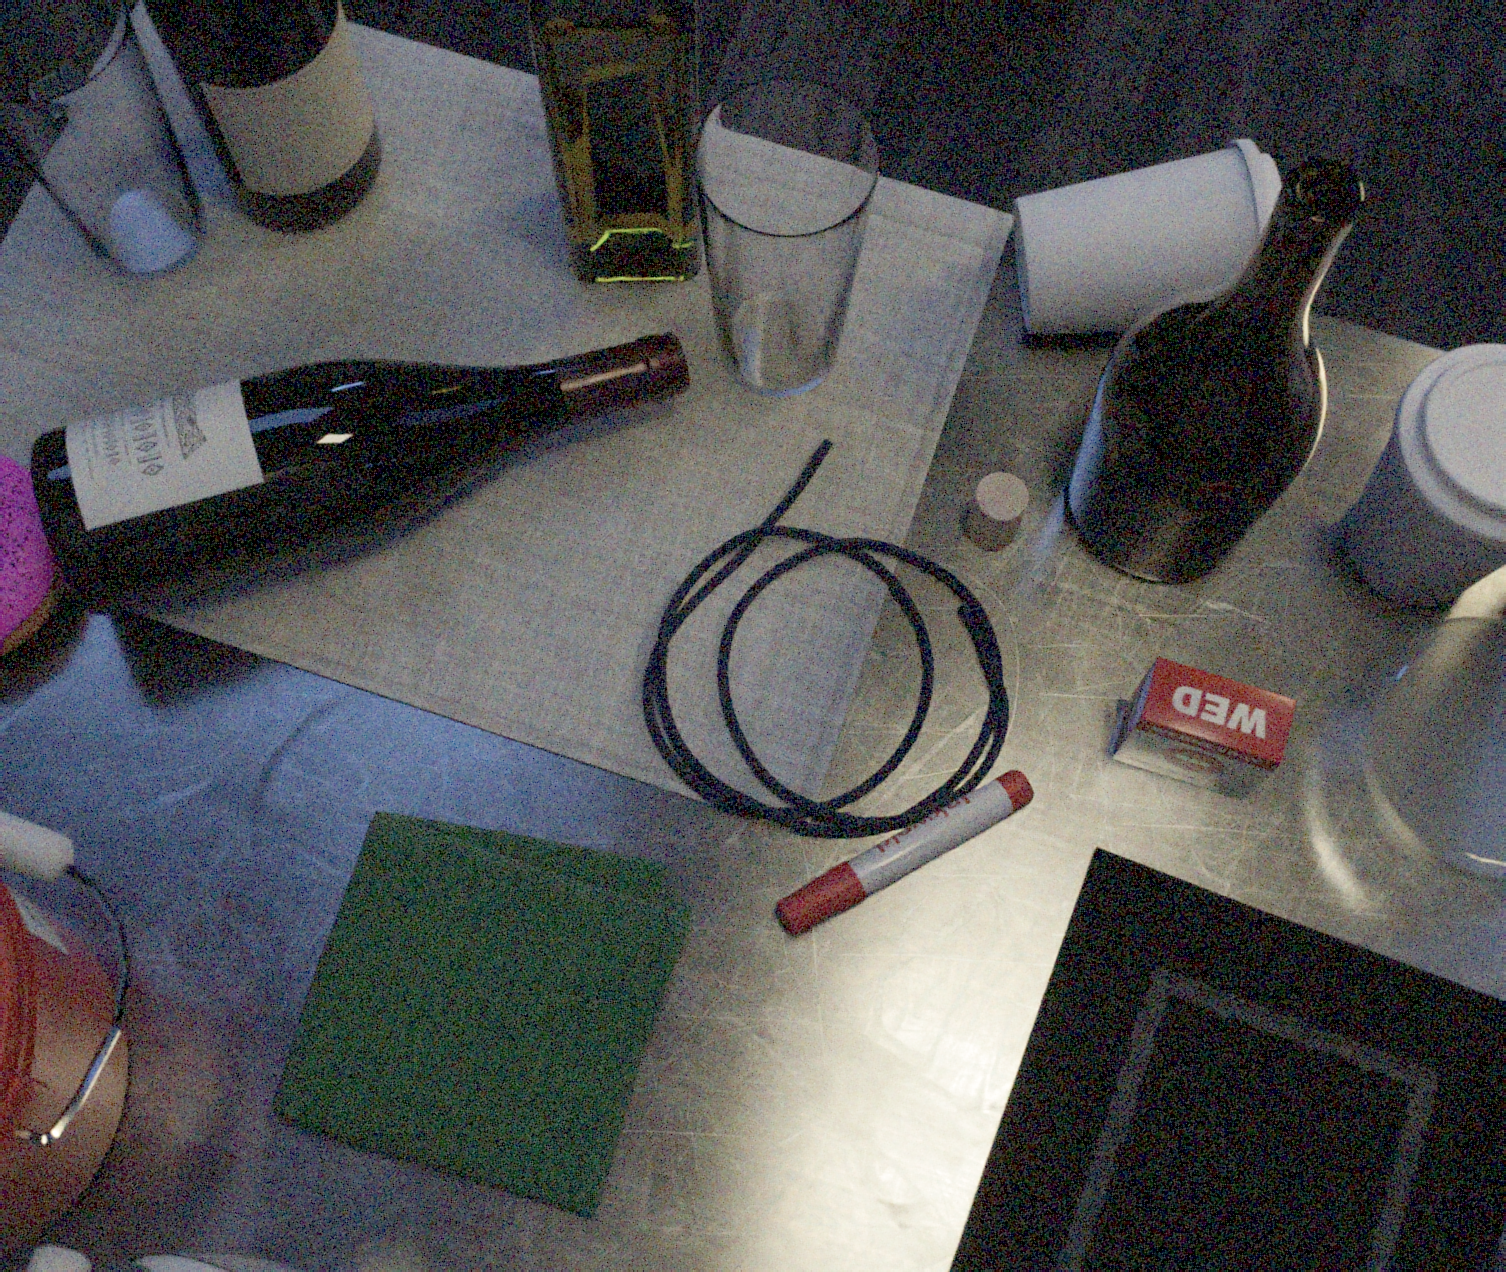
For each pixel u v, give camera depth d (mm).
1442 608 838
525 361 874
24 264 885
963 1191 747
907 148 1978
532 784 804
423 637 825
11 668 818
